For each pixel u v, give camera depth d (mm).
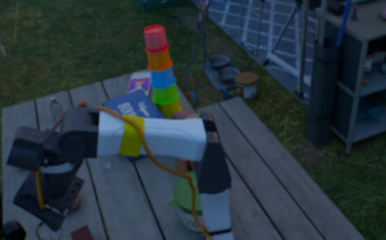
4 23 4475
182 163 1305
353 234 1450
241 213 1193
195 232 1140
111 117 711
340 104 2315
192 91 2773
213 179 755
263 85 3042
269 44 3519
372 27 2020
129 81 1822
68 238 1176
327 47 2221
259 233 1132
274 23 3830
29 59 3729
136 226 1189
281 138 2563
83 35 4020
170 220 1196
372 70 2302
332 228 1479
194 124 741
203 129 734
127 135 694
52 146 694
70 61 3619
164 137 710
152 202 1257
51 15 4502
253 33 3704
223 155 724
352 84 2160
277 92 2956
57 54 3745
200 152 728
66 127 674
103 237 1169
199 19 2158
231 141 1906
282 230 1494
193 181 1151
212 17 4057
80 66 3529
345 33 2090
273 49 3213
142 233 1168
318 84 2234
